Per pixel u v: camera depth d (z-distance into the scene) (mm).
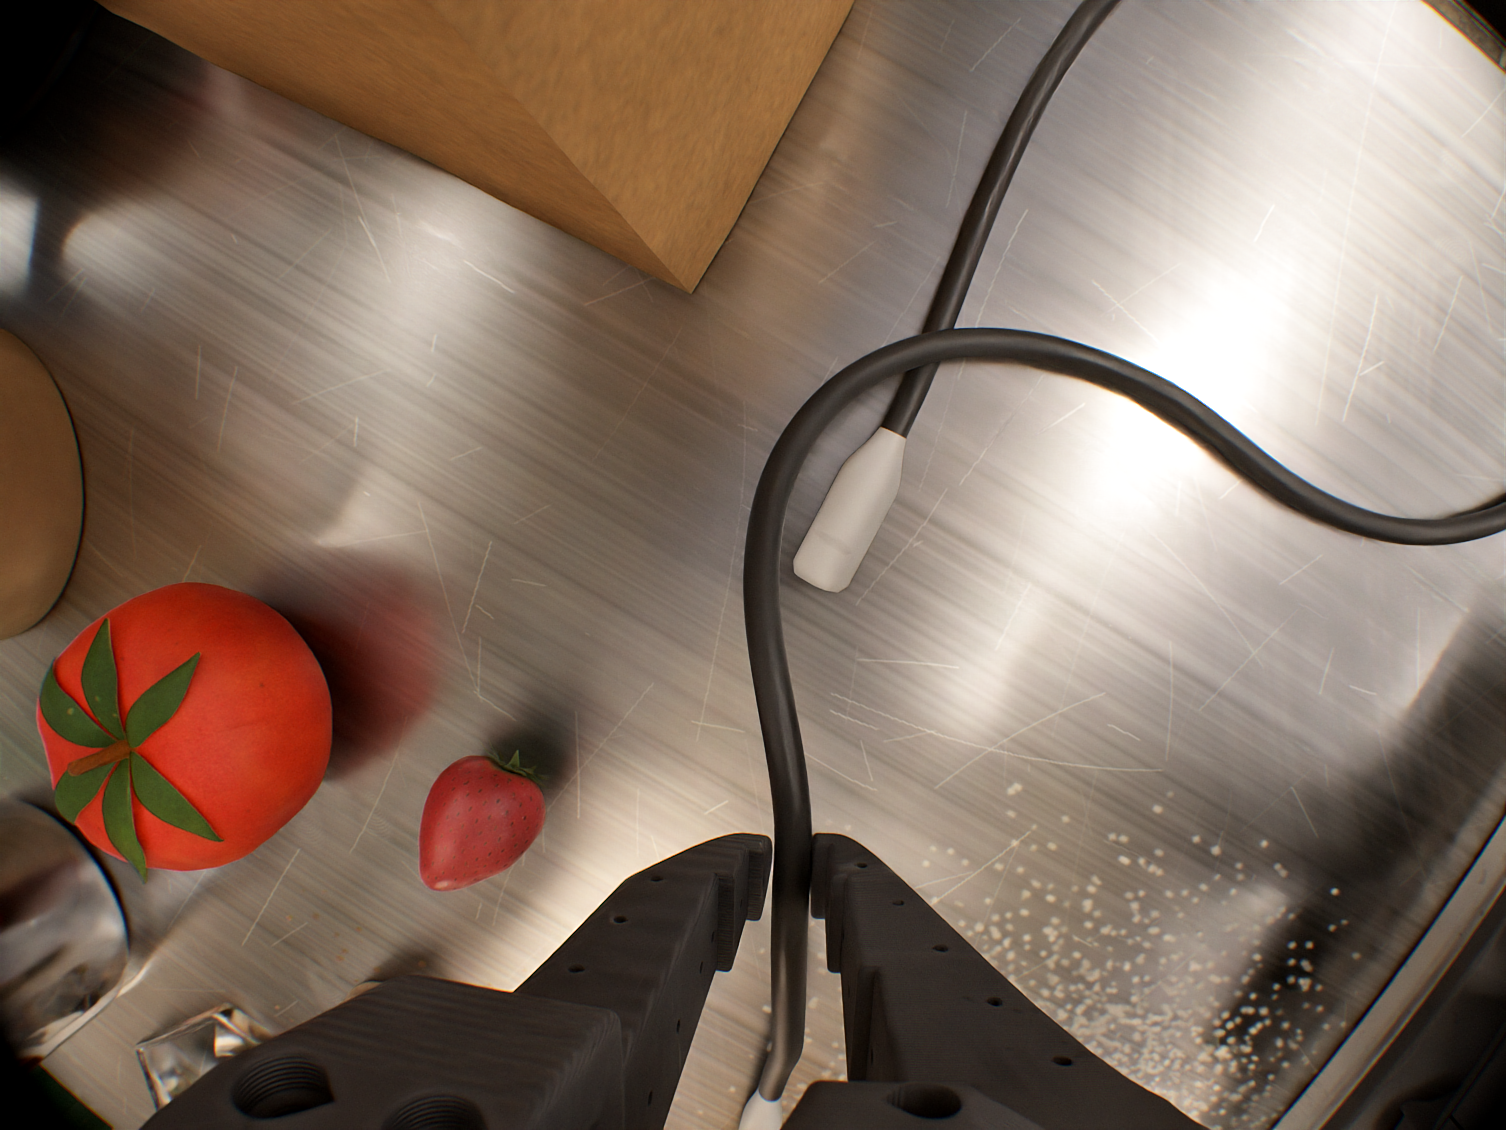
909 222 146
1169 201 142
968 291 147
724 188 122
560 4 57
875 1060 73
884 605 157
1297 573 150
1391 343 142
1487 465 144
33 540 154
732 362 153
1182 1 136
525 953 175
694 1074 177
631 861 170
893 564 156
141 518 167
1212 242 143
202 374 161
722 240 138
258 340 159
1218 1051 167
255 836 142
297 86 113
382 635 166
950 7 140
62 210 158
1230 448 143
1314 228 140
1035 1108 54
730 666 162
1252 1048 166
